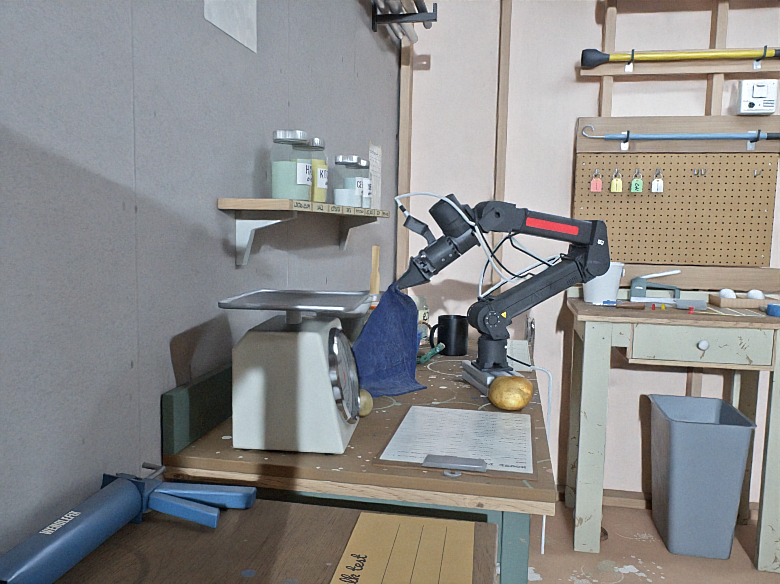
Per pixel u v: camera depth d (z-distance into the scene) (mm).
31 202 679
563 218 1370
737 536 2491
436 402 1262
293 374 948
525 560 900
